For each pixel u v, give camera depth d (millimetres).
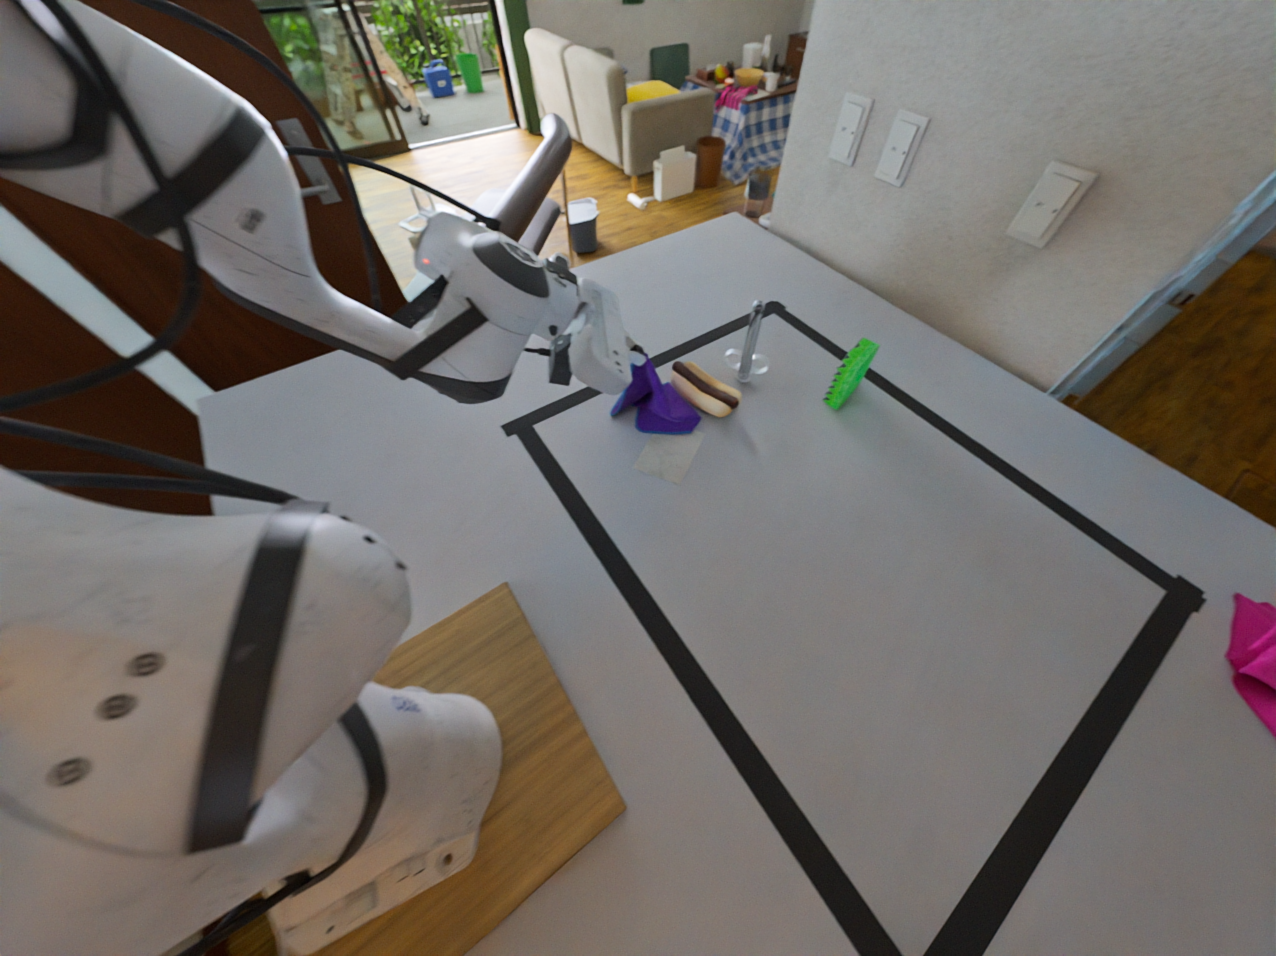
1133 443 1941
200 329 1146
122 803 157
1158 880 430
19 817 145
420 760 334
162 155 256
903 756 486
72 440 217
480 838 430
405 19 5439
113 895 159
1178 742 499
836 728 501
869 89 878
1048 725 506
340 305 389
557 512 660
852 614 577
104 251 962
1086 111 661
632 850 436
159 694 165
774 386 828
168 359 1159
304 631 193
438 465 707
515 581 596
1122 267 708
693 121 3172
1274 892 426
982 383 843
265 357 1274
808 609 580
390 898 398
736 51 4726
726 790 465
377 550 234
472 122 4148
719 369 854
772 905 415
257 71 922
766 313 963
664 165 3060
